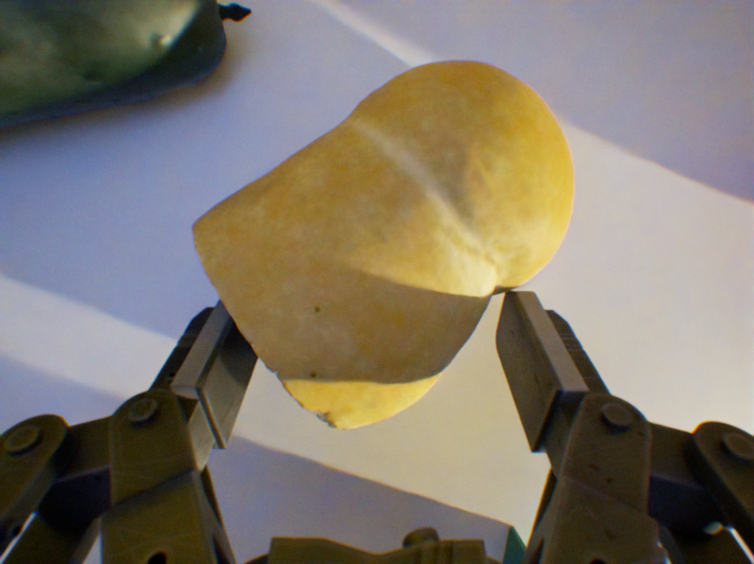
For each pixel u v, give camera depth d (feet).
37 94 0.279
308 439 0.417
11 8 0.237
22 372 0.393
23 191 0.377
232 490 0.417
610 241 0.418
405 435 0.424
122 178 0.382
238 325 0.279
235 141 0.385
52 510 0.229
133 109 0.377
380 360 0.296
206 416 0.276
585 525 0.169
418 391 0.329
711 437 0.223
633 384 0.435
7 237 0.380
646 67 0.403
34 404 0.396
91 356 0.396
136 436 0.224
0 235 0.380
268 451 0.416
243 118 0.384
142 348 0.398
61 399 0.398
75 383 0.397
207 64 0.322
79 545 0.235
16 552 0.229
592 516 0.172
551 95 0.400
